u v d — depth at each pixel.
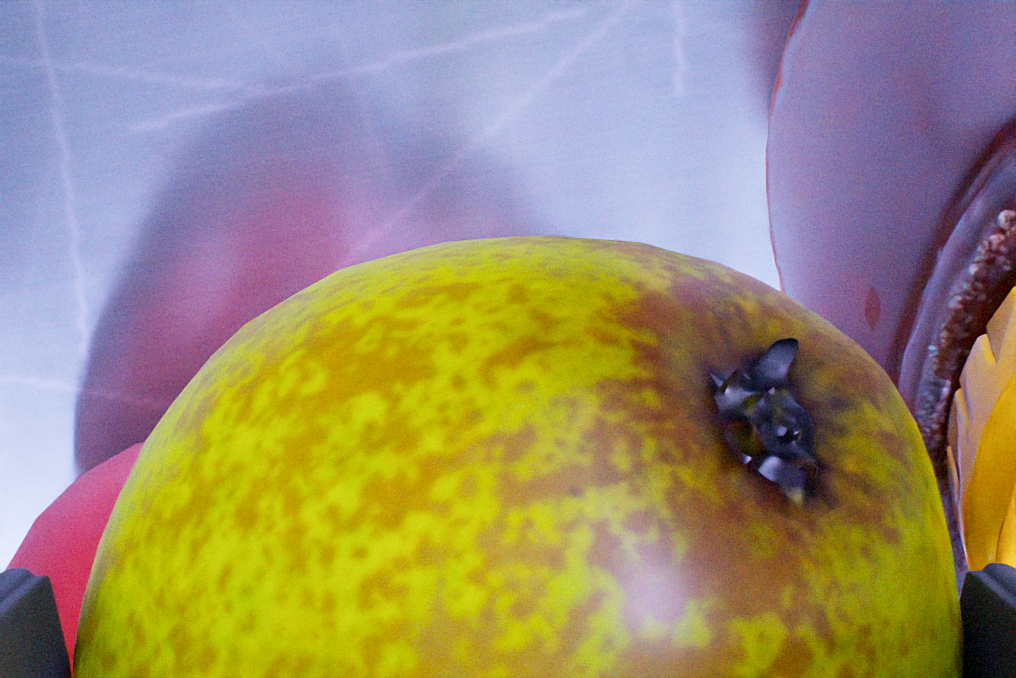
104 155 0.311
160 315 0.319
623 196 0.309
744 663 0.130
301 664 0.134
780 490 0.135
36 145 0.311
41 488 0.330
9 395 0.325
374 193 0.311
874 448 0.139
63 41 0.305
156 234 0.315
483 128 0.307
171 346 0.321
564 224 0.311
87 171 0.312
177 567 0.141
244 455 0.141
